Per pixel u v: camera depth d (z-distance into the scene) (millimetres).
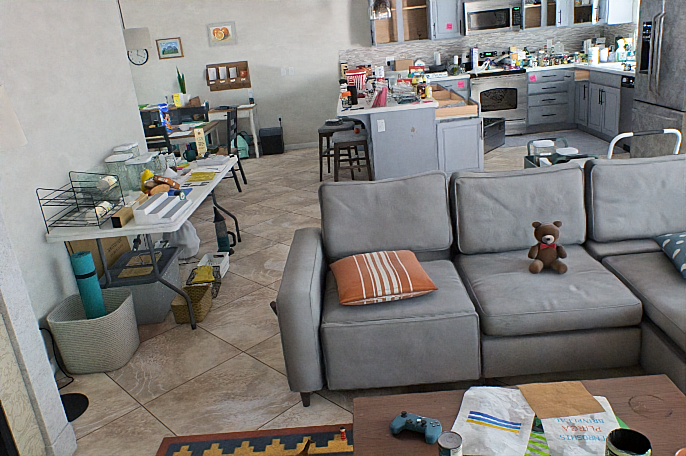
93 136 3910
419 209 2956
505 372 2542
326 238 3020
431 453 1662
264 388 2837
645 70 5433
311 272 2648
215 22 8145
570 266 2797
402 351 2490
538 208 2949
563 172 2924
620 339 2481
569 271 2745
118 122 4337
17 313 2220
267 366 3025
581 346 2494
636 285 2556
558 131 8020
